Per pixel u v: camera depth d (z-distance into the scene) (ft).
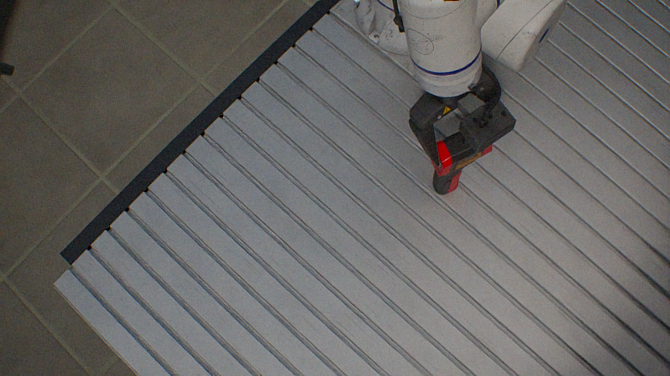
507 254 4.832
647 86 5.175
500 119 3.918
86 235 4.892
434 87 3.895
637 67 5.219
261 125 5.098
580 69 5.257
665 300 4.732
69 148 8.063
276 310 4.739
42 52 8.411
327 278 4.795
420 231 4.880
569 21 5.325
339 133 5.078
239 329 4.703
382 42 5.145
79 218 7.832
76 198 7.896
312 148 5.048
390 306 4.745
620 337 4.667
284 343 4.676
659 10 5.358
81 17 8.537
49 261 7.697
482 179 4.980
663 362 4.654
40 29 8.501
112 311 4.776
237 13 8.525
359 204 4.976
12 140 8.097
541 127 5.085
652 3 5.375
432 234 4.874
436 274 4.798
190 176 4.996
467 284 4.777
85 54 8.395
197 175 4.998
